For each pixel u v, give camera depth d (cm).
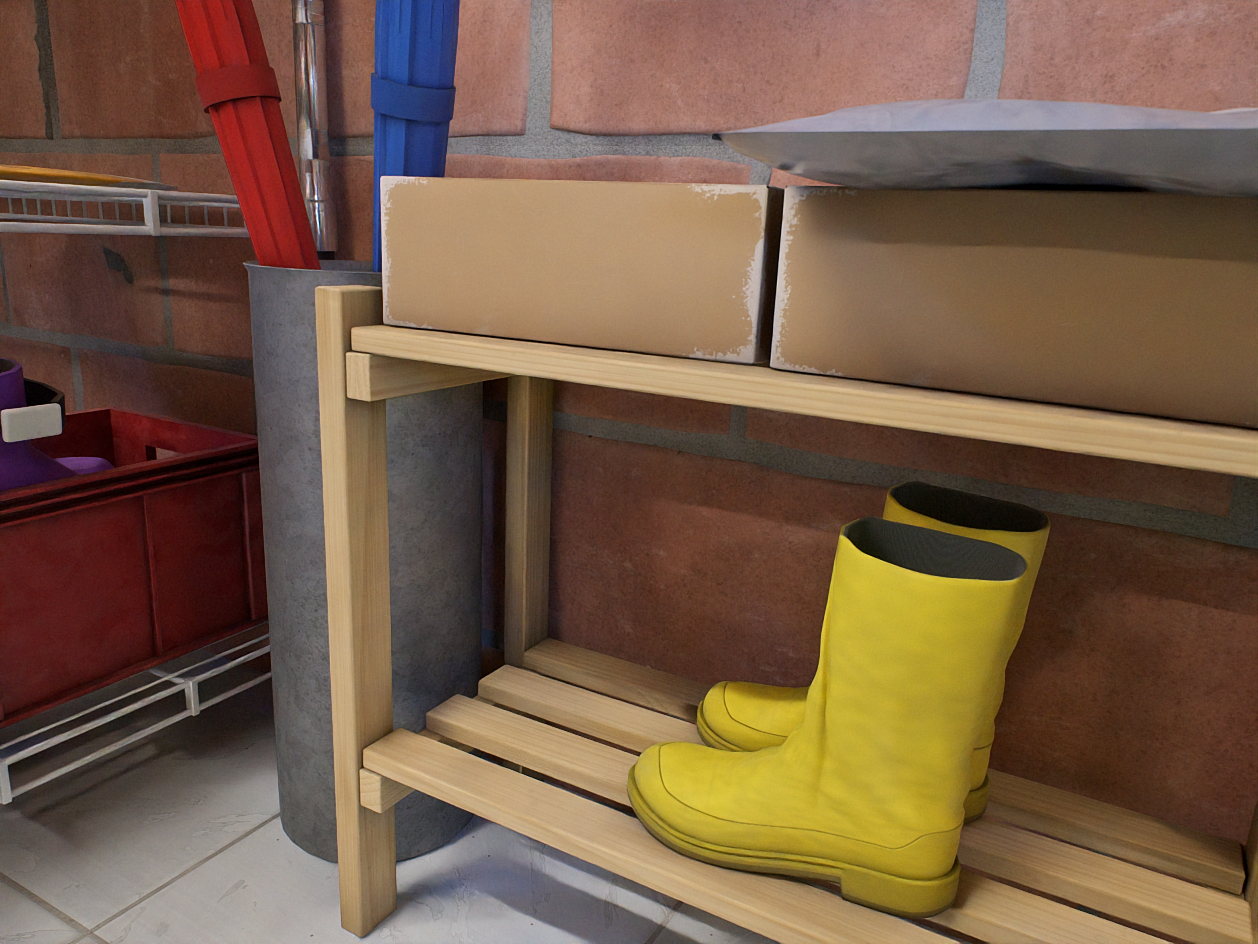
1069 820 54.1
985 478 56.9
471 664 70.0
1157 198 33.2
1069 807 55.3
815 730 46.3
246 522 79.3
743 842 48.2
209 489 76.3
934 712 42.0
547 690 66.3
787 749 47.4
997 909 46.5
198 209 86.9
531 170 68.2
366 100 74.3
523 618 71.9
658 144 63.2
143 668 72.8
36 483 64.8
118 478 69.3
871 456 60.1
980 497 53.4
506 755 59.6
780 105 58.3
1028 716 58.5
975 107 30.5
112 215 93.2
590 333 46.4
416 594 63.9
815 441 61.7
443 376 56.2
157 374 94.9
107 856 67.9
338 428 52.5
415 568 63.4
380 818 60.8
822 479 62.2
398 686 65.0
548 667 71.1
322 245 76.1
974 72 52.8
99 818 72.1
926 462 58.4
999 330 36.8
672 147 62.7
